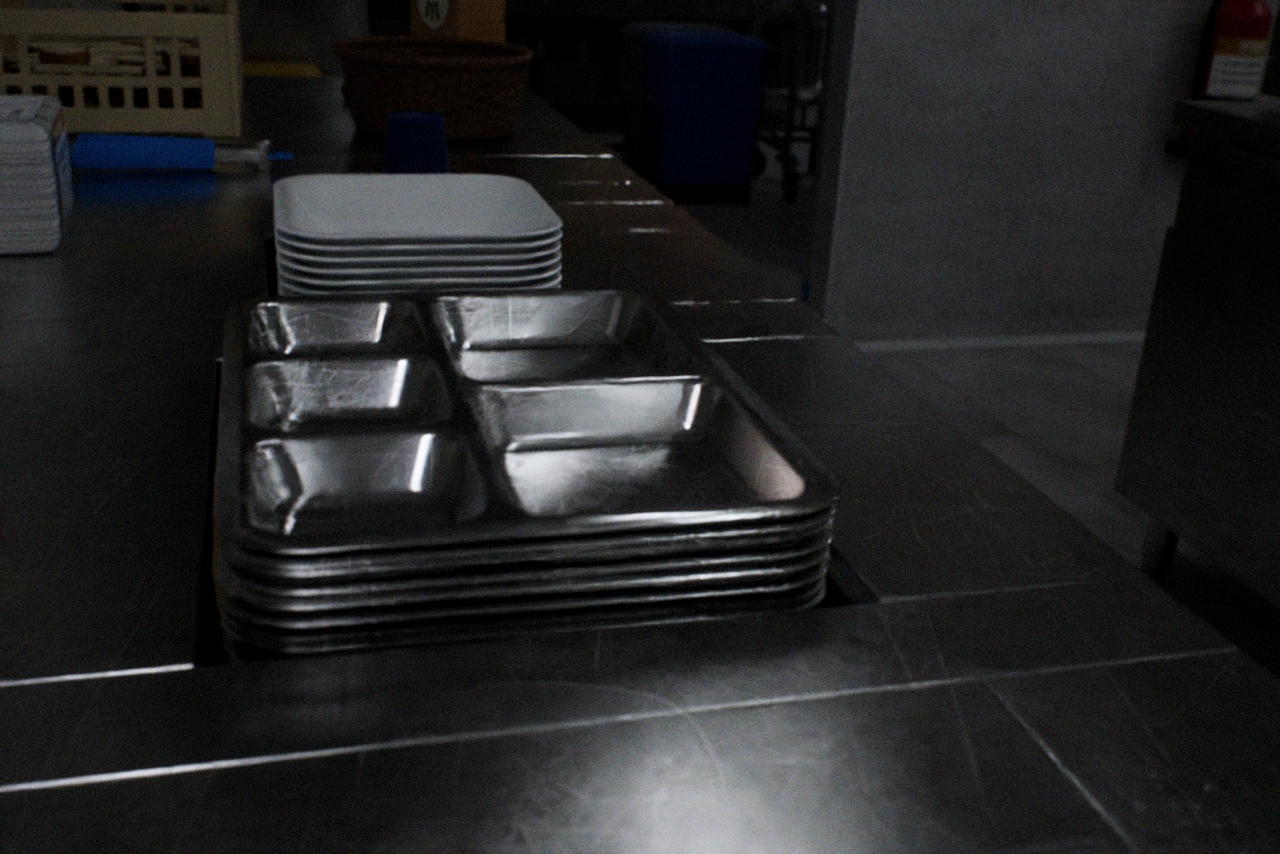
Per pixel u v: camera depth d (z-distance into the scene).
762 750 0.457
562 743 0.455
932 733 0.472
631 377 0.681
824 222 3.562
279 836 0.404
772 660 0.512
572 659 0.505
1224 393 2.170
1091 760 0.462
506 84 1.500
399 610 0.513
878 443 0.724
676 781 0.439
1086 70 3.528
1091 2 3.459
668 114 5.108
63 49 1.445
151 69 1.410
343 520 0.578
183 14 1.397
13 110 0.998
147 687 0.473
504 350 0.801
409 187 1.064
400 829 0.410
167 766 0.432
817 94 5.451
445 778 0.434
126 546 0.570
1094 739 0.474
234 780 0.427
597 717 0.471
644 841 0.410
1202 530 2.239
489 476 0.558
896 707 0.486
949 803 0.436
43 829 0.401
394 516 0.584
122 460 0.652
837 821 0.424
